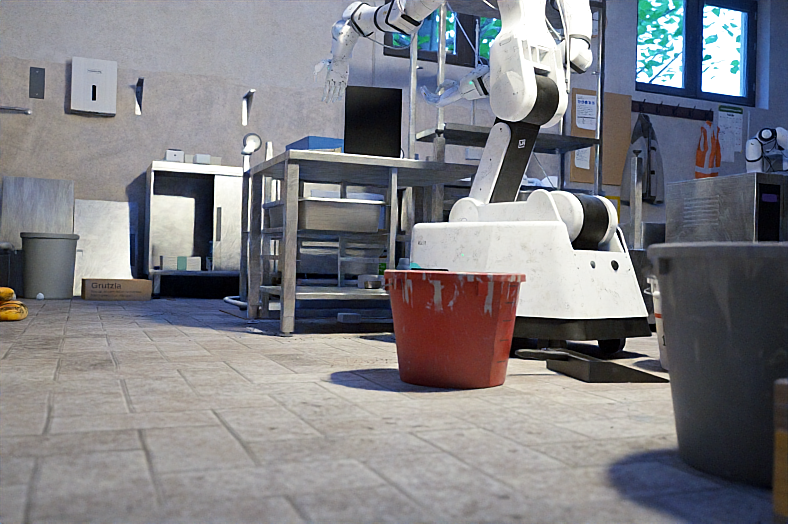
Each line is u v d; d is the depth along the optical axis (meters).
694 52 7.195
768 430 0.861
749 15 7.440
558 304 2.021
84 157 5.007
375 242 4.010
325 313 3.397
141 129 5.143
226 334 2.547
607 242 2.239
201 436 1.057
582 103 6.501
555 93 2.332
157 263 5.157
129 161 5.114
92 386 1.445
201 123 5.295
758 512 0.783
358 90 2.891
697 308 0.913
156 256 5.154
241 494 0.798
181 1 5.243
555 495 0.824
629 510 0.778
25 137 4.872
